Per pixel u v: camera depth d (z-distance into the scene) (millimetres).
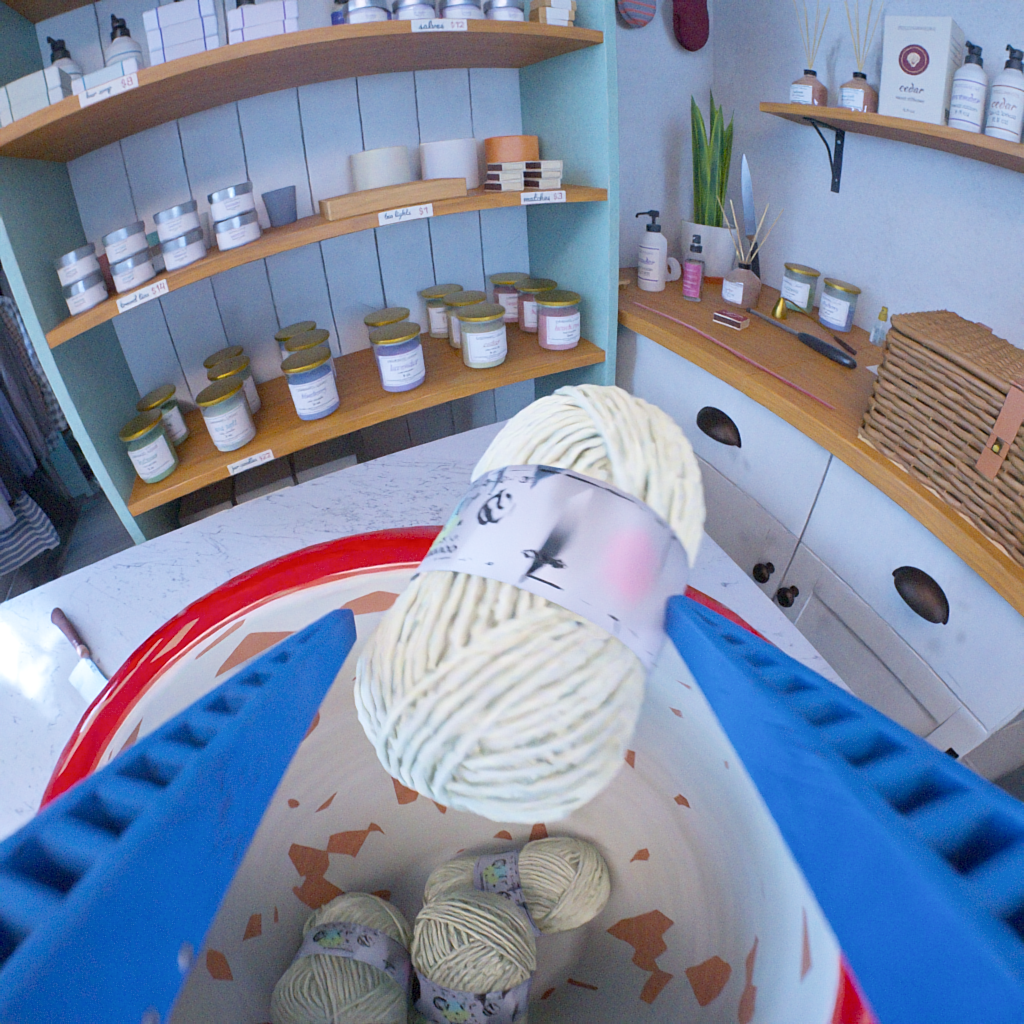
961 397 357
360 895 229
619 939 227
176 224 457
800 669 65
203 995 118
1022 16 229
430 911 195
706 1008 134
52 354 426
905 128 442
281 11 332
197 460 681
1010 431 307
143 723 145
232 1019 120
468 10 415
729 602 491
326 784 260
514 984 170
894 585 491
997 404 317
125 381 687
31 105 247
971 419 352
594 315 850
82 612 504
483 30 428
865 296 807
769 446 659
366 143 682
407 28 393
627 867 251
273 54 362
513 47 520
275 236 526
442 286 914
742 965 133
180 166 549
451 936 179
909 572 474
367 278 855
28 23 242
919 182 564
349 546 197
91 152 444
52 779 110
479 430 757
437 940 178
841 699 54
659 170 972
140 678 148
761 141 836
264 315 801
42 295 398
